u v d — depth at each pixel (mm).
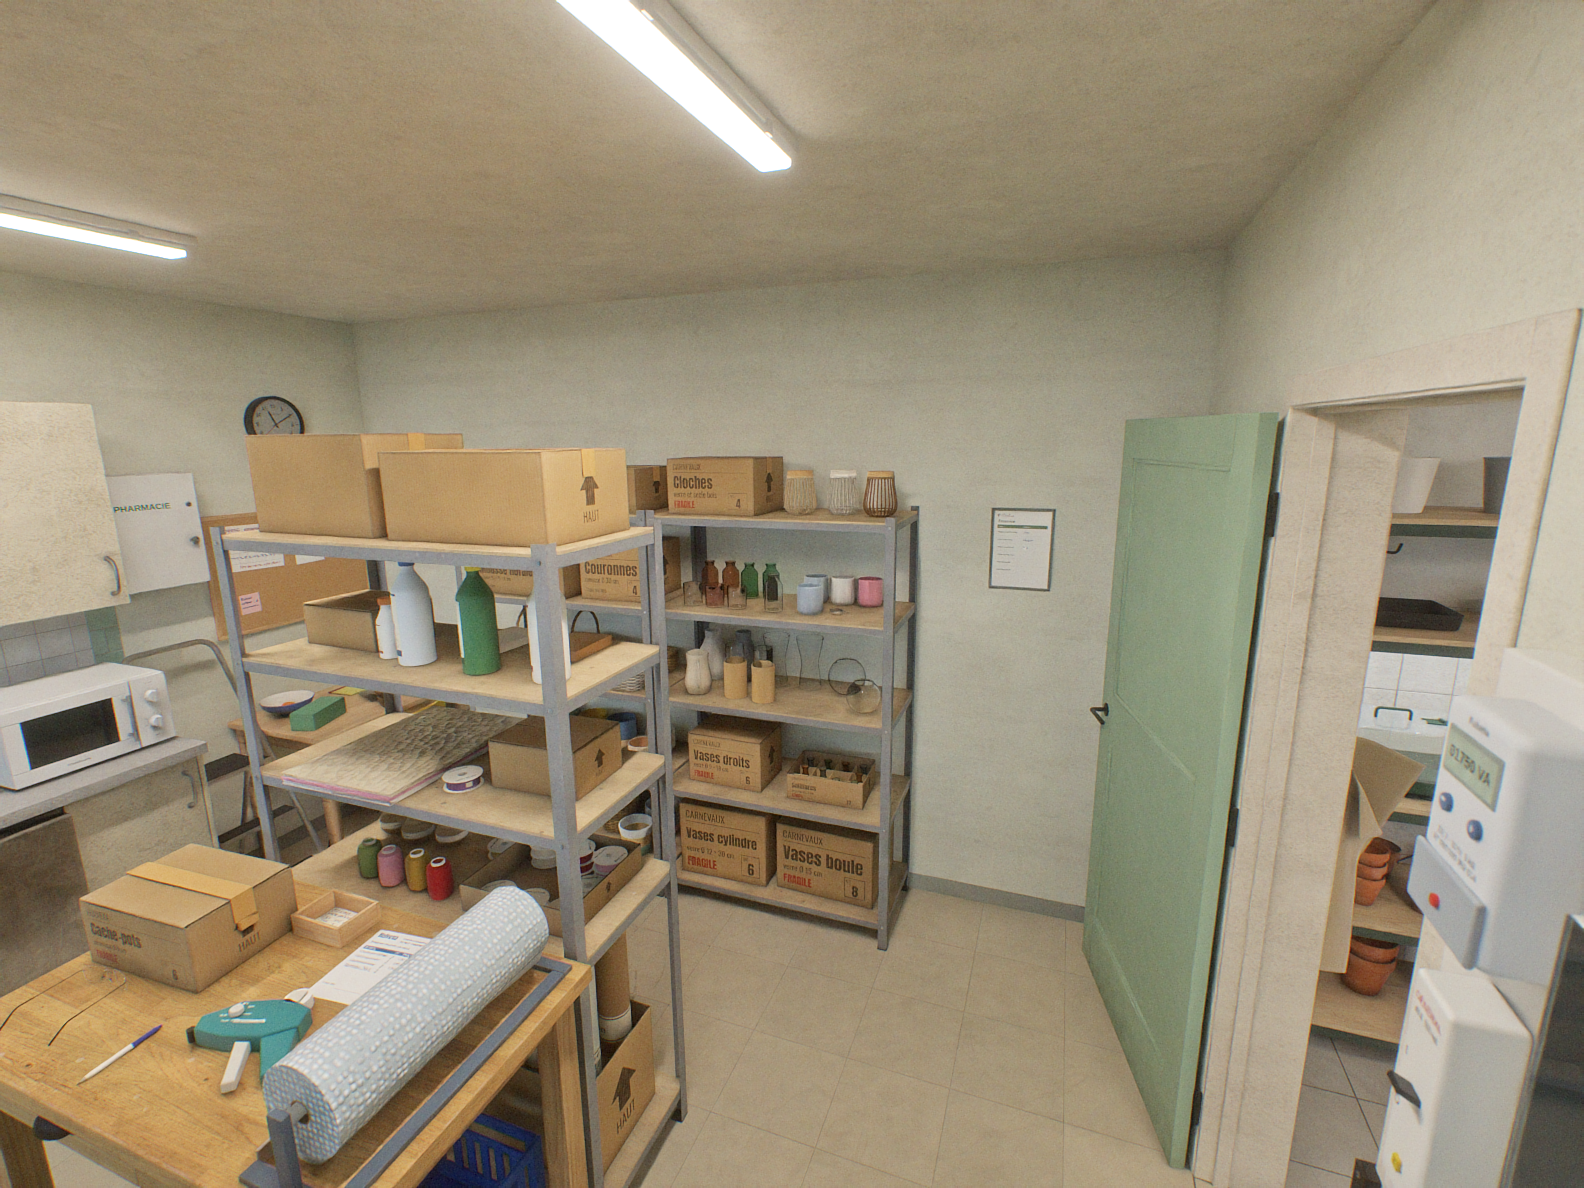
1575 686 608
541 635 1493
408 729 2111
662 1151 2108
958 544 2949
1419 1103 686
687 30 1077
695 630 3459
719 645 3250
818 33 1112
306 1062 1115
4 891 2214
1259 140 1542
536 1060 1917
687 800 3210
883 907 2880
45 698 2429
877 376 2933
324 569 3780
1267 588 1685
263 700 3454
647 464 3384
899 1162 2069
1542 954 589
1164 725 2147
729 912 3160
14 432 2400
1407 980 2567
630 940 2992
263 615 3505
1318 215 1515
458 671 1729
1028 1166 2053
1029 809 3059
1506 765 585
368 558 1629
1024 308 2696
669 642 3531
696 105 1208
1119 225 2168
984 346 2770
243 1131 1225
